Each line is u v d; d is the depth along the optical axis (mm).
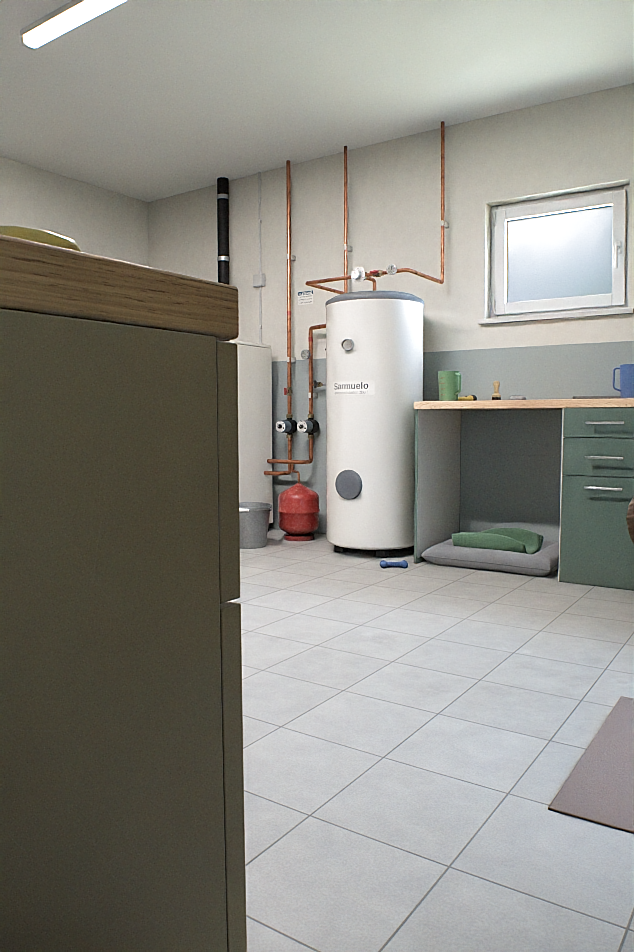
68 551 312
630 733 1734
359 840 1311
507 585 3356
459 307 4244
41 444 298
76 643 317
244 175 5078
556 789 1485
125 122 4124
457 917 1095
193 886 387
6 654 288
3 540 286
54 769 309
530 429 4050
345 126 4216
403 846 1290
